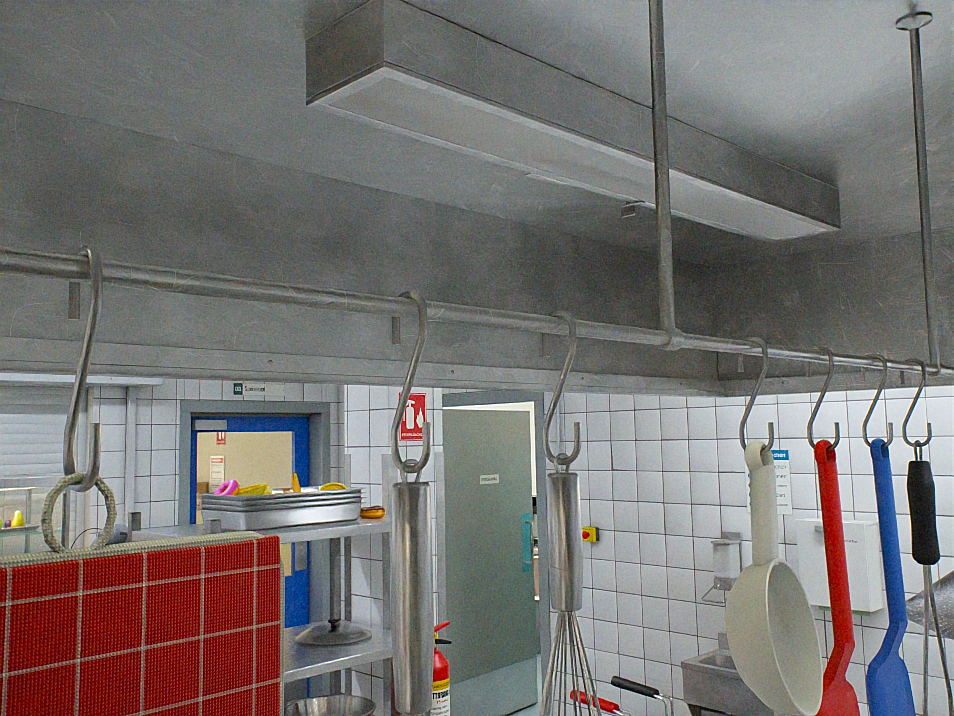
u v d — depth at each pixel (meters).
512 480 6.208
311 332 1.785
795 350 0.877
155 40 1.215
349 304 0.496
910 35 1.206
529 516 6.323
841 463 3.725
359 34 1.127
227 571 0.432
